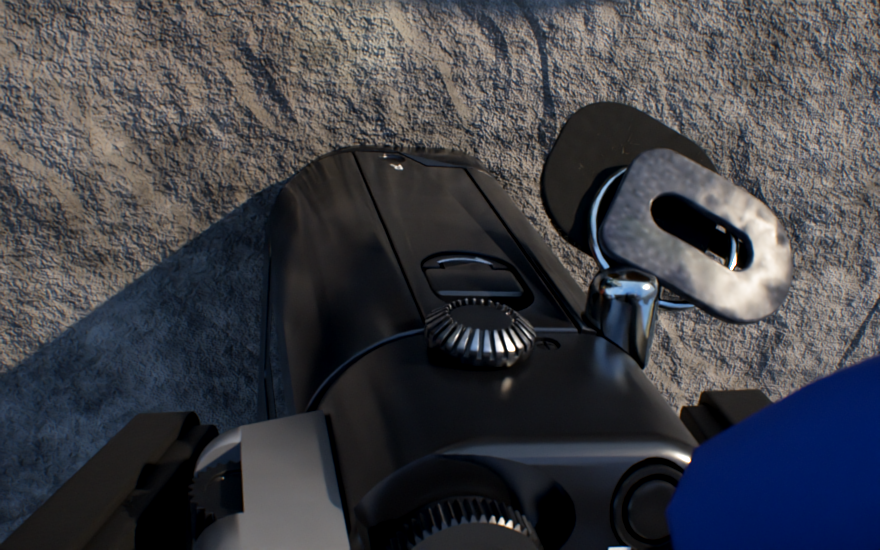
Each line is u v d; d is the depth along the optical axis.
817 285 0.161
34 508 0.148
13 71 0.124
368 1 0.129
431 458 0.072
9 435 0.142
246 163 0.134
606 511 0.074
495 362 0.082
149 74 0.127
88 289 0.136
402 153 0.134
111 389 0.143
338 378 0.087
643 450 0.075
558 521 0.076
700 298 0.092
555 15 0.135
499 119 0.139
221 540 0.069
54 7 0.122
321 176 0.127
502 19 0.134
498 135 0.140
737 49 0.142
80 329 0.138
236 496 0.075
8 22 0.122
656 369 0.161
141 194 0.133
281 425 0.082
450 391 0.079
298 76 0.131
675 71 0.141
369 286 0.097
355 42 0.131
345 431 0.080
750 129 0.147
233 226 0.137
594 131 0.098
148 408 0.145
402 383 0.081
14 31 0.122
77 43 0.124
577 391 0.081
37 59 0.124
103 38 0.125
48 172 0.129
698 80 0.143
